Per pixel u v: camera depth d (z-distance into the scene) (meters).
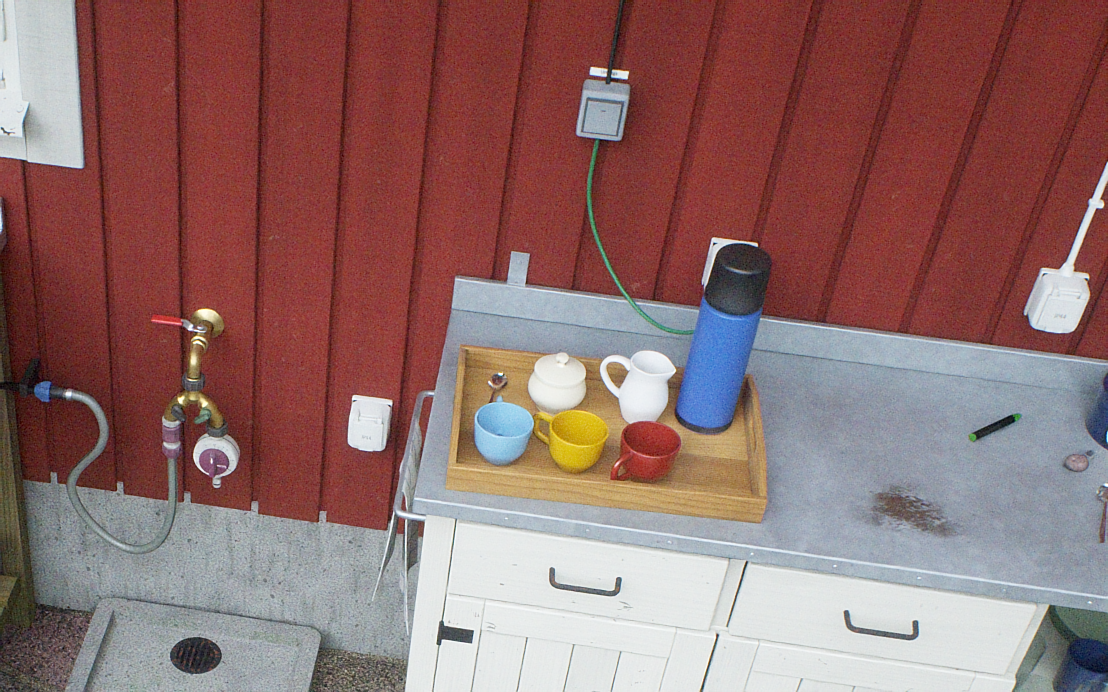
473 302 2.778
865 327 2.716
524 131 2.581
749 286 2.382
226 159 2.701
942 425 2.625
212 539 3.290
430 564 2.570
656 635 2.569
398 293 2.822
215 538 3.287
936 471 2.543
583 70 2.498
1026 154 2.471
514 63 2.508
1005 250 2.582
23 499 3.241
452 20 2.479
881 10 2.363
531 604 2.571
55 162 2.746
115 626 3.399
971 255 2.597
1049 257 2.578
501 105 2.558
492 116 2.573
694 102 2.504
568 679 2.675
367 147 2.645
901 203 2.558
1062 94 2.402
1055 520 2.472
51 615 3.467
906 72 2.418
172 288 2.891
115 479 3.220
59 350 3.026
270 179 2.713
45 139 2.720
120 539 3.332
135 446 3.152
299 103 2.612
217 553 3.314
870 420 2.627
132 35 2.580
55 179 2.781
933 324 2.691
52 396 2.991
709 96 2.492
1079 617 2.858
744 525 2.434
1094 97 2.397
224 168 2.713
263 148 2.688
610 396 2.627
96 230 2.836
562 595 2.547
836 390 2.679
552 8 2.441
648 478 2.451
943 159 2.499
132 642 3.370
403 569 2.886
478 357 2.651
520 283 2.745
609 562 2.486
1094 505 2.501
